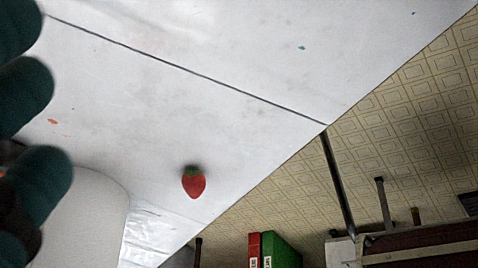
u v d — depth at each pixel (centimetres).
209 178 48.8
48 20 36.2
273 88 37.9
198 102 40.5
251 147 44.0
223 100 39.8
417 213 173.4
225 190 50.0
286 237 206.6
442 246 98.9
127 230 60.5
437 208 173.5
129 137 45.7
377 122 145.1
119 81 40.0
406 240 105.0
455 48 120.8
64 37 37.2
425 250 100.5
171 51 36.6
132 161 48.7
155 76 38.9
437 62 124.9
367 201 177.0
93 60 38.6
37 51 38.8
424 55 123.9
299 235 203.6
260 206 191.1
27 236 10.7
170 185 51.0
